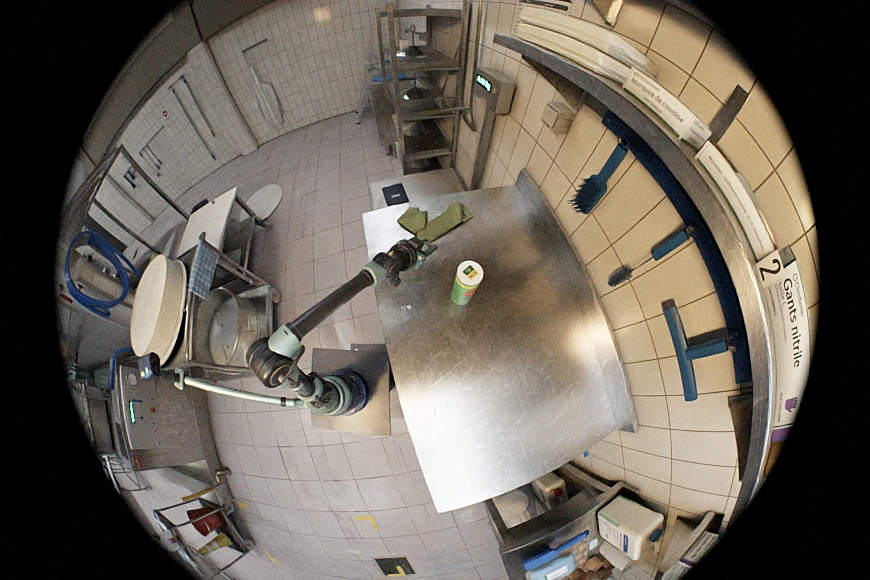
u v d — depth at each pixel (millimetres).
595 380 594
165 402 694
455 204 798
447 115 1196
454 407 574
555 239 742
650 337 415
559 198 680
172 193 2078
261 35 984
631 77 145
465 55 822
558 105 463
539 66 320
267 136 2479
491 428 549
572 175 579
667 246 293
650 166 302
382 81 1426
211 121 1639
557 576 229
